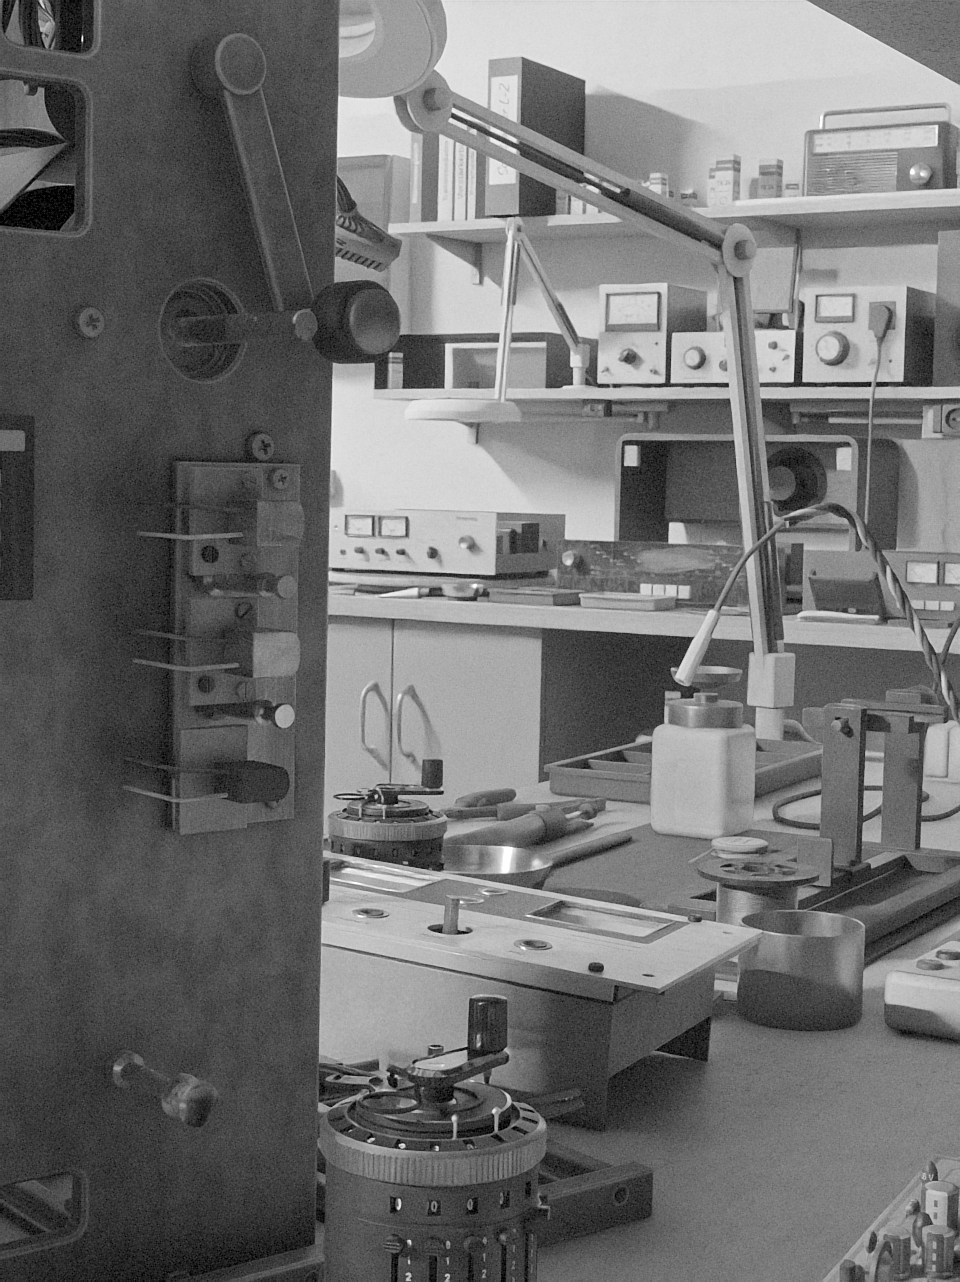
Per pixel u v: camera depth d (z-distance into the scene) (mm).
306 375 593
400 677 4033
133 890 571
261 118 562
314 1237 621
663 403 4344
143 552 564
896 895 1141
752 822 1404
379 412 4880
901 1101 812
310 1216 619
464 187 4511
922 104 4120
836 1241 660
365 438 4904
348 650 4091
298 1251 599
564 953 790
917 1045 893
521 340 4576
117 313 553
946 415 3902
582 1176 669
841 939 912
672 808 1380
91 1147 570
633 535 4334
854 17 673
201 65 555
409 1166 490
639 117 4496
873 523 4100
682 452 4430
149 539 565
